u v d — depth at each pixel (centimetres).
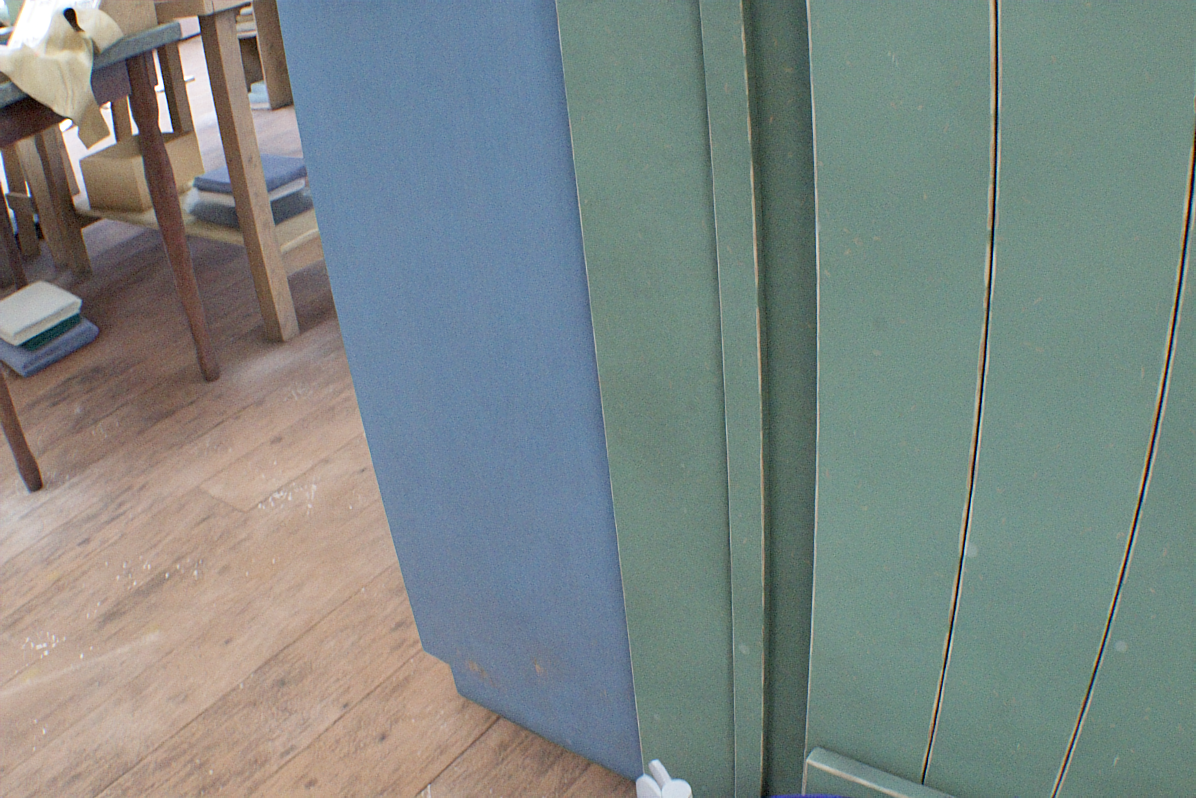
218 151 402.7
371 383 106.7
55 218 297.9
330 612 146.1
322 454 184.3
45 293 245.2
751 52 59.5
